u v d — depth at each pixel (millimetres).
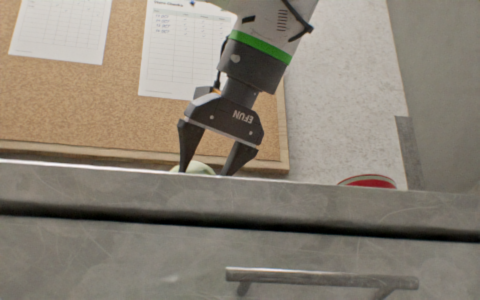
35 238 534
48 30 1321
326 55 1462
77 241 539
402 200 599
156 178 563
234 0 918
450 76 3108
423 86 3174
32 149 1166
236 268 507
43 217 558
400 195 602
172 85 1303
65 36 1320
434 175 3964
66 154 1178
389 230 596
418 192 608
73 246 536
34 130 1187
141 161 1205
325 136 1334
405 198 601
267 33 903
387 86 1445
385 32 1540
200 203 558
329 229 591
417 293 572
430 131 3530
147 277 533
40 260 524
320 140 1326
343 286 521
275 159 1252
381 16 1568
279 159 1254
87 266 529
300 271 516
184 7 1428
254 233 574
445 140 3613
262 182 581
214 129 955
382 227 590
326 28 1510
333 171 1290
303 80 1408
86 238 542
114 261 536
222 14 1438
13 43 1286
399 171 1321
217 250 558
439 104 3309
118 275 530
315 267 567
